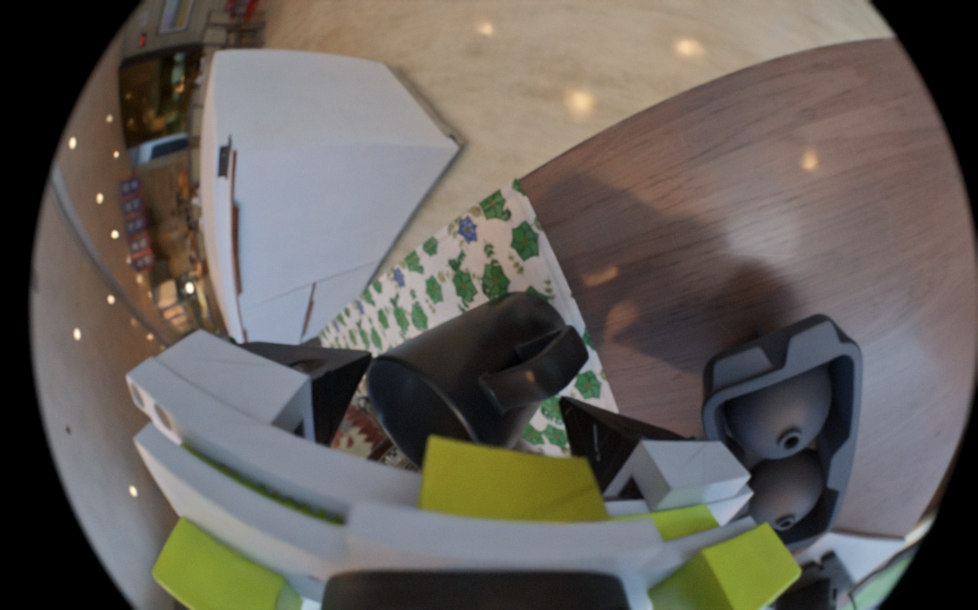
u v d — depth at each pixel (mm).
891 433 66
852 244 80
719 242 130
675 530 53
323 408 75
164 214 4371
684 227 138
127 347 1918
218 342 54
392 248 1423
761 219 112
